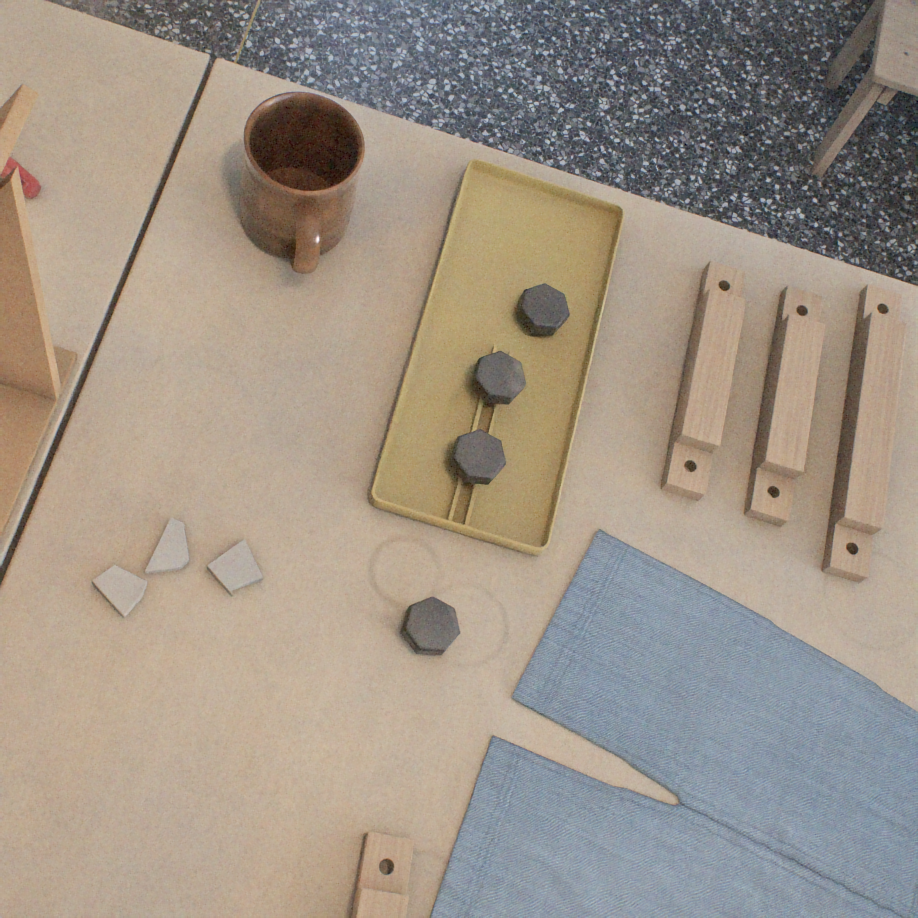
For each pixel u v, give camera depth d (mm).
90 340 934
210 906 811
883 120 2202
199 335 951
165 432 919
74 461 899
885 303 1056
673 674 919
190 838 823
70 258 954
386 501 911
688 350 1020
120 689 849
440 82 2064
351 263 996
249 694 862
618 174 2062
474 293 1003
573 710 896
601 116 2097
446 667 893
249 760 847
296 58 2030
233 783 840
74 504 888
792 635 948
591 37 2153
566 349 999
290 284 980
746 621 944
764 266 1065
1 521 867
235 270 976
